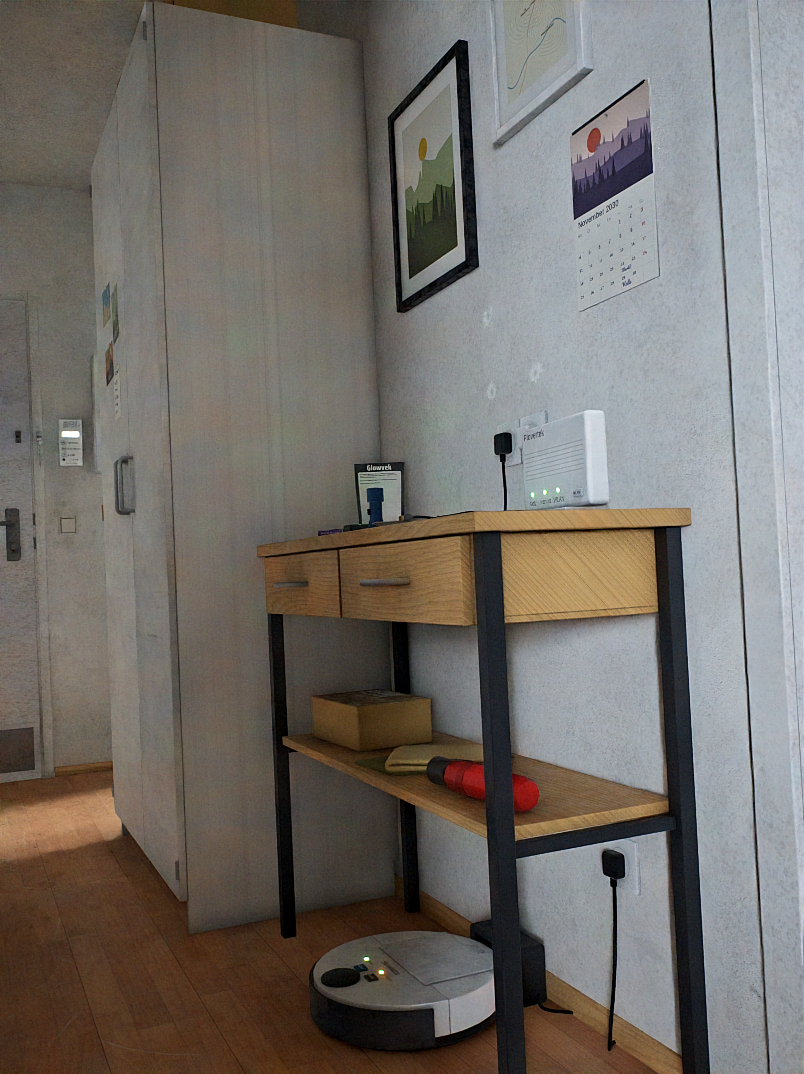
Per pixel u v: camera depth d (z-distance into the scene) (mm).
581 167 1649
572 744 1730
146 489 2432
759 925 1335
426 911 2266
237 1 2458
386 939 1888
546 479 1568
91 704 4208
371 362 2454
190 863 2217
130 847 2967
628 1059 1566
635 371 1541
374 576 1596
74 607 4197
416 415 2269
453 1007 1615
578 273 1666
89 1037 1728
